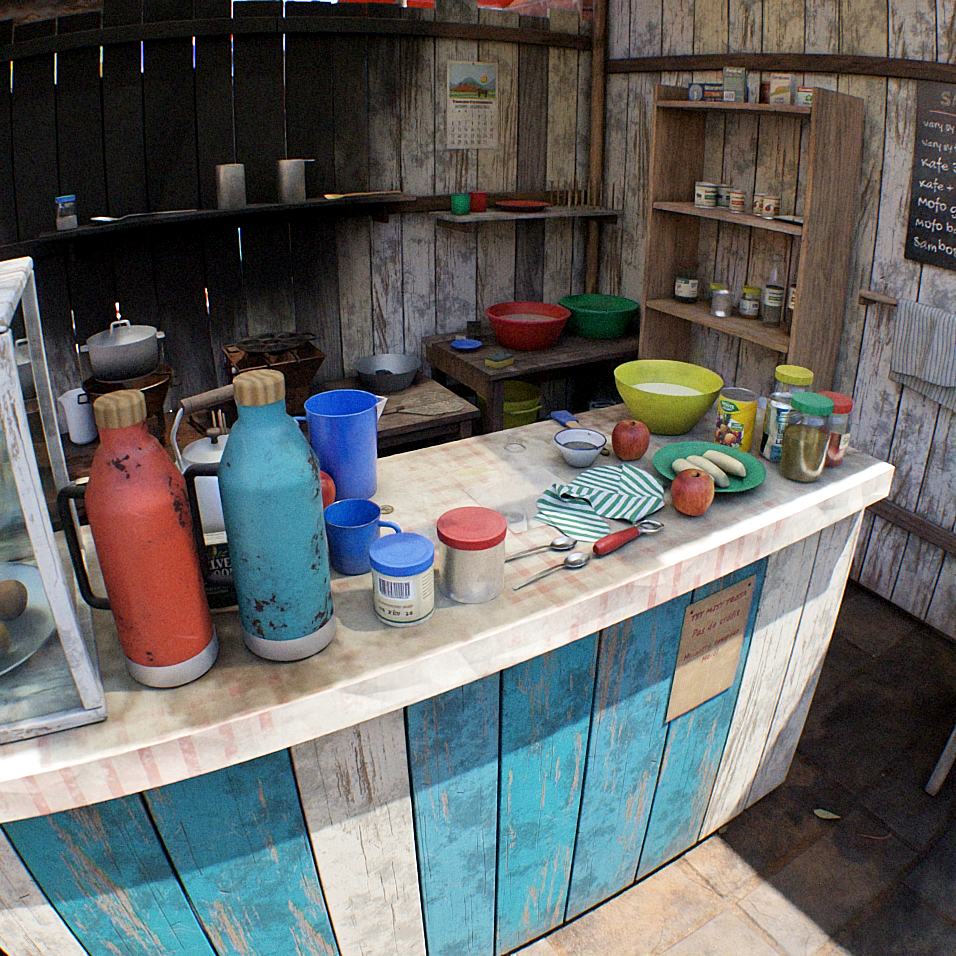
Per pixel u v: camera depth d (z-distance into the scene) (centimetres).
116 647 80.5
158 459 69.4
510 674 95.4
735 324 242.1
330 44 245.4
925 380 195.9
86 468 212.7
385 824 93.3
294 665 80.1
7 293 59.8
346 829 89.8
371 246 282.3
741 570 116.6
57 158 216.0
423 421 251.0
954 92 171.5
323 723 77.6
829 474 126.6
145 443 68.8
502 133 294.1
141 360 212.0
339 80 252.3
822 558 131.3
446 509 114.4
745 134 247.6
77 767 63.1
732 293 252.5
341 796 87.3
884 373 219.0
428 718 90.3
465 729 94.6
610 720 111.6
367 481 115.5
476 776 99.4
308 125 252.6
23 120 198.4
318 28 238.6
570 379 357.1
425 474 125.6
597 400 325.8
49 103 201.4
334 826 88.5
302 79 245.2
